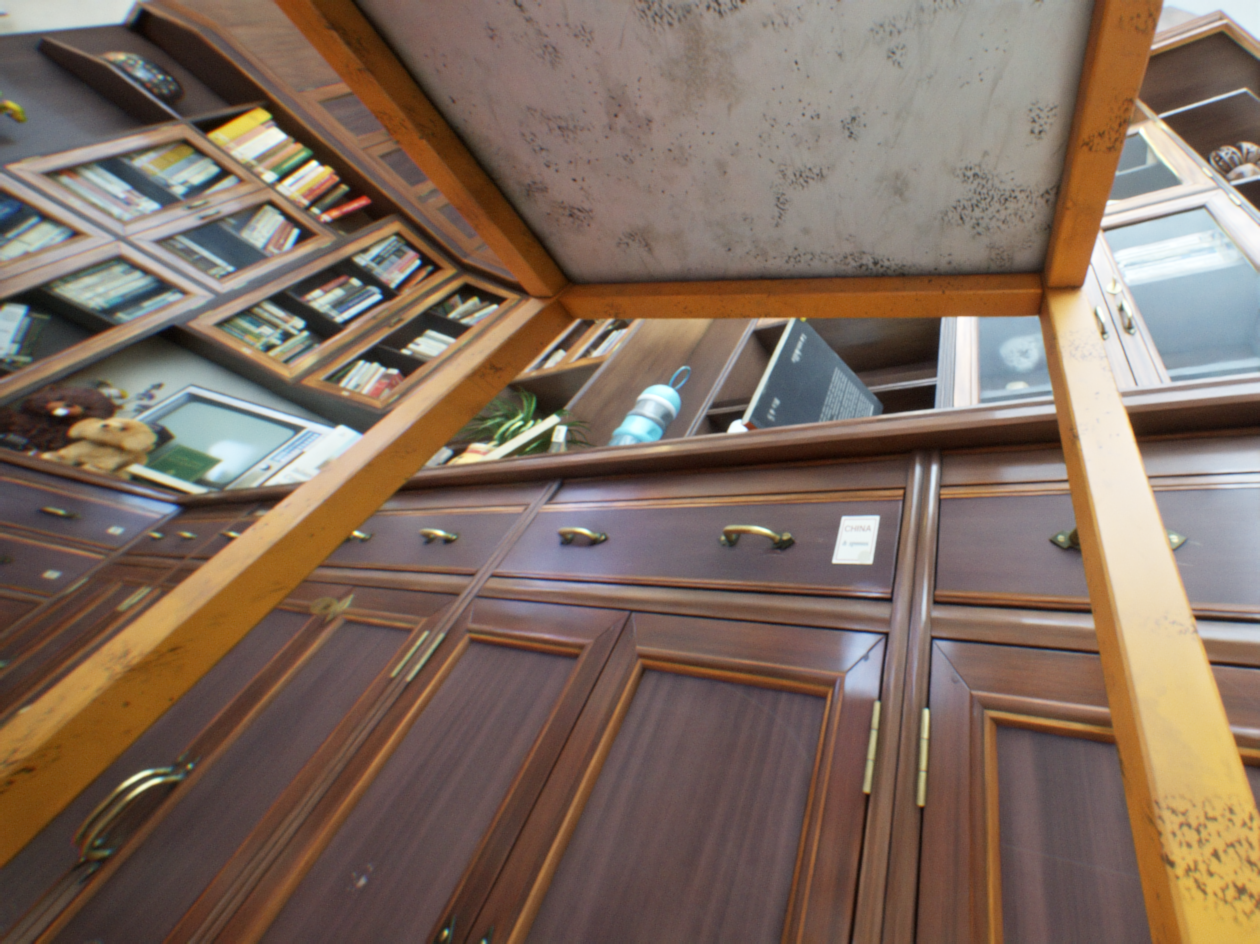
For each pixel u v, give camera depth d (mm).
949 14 192
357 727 471
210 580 190
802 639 363
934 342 1246
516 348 309
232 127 2039
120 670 166
